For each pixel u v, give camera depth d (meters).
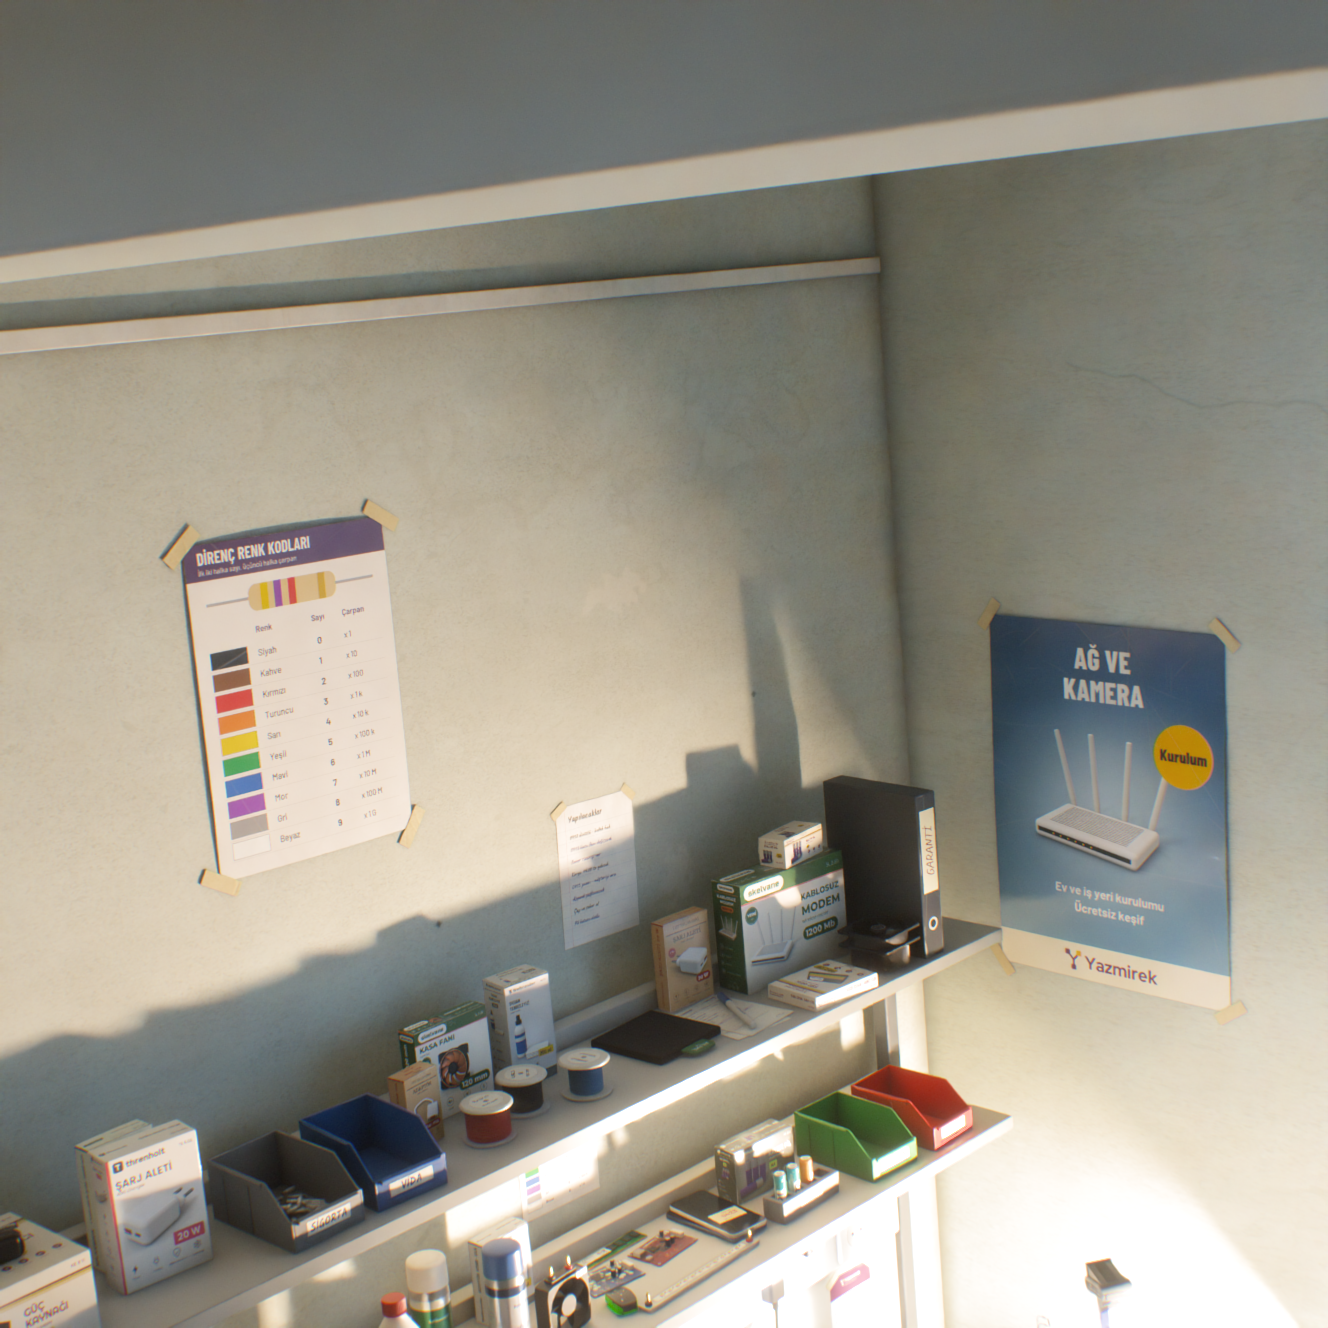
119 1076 2.383
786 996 2.920
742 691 3.106
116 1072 2.380
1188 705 3.001
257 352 2.443
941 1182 3.549
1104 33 0.568
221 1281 2.226
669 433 2.952
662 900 3.015
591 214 2.811
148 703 2.373
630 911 2.967
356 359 2.547
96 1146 2.252
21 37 0.987
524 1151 2.495
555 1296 2.658
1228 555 2.909
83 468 2.291
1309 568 2.823
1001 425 3.146
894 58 0.621
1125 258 2.934
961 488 3.225
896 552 3.345
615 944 2.952
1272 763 2.924
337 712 2.565
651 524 2.940
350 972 2.613
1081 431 3.044
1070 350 3.031
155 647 2.374
